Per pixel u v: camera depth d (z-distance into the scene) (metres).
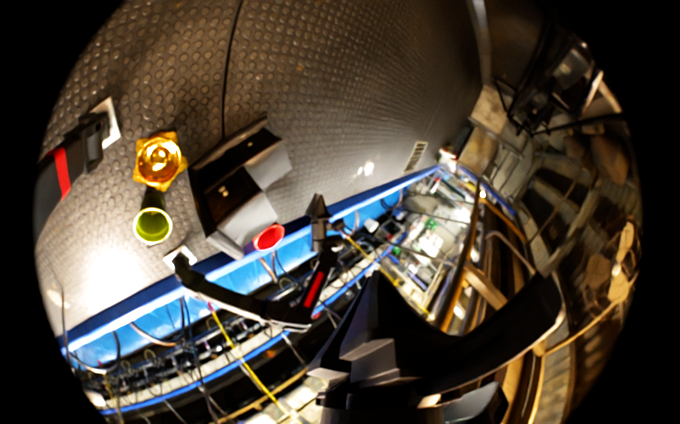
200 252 0.468
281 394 2.589
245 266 2.108
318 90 0.414
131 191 0.204
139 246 0.271
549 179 1.842
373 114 0.644
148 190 0.242
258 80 0.290
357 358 0.058
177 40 0.103
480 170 2.278
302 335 3.829
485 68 1.141
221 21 0.132
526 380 0.268
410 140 1.066
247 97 0.303
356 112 0.575
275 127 0.412
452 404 0.063
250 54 0.231
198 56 0.161
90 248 0.121
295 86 0.362
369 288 0.100
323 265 0.548
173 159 0.227
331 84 0.424
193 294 0.359
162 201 0.275
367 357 0.053
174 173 0.233
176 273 0.338
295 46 0.275
